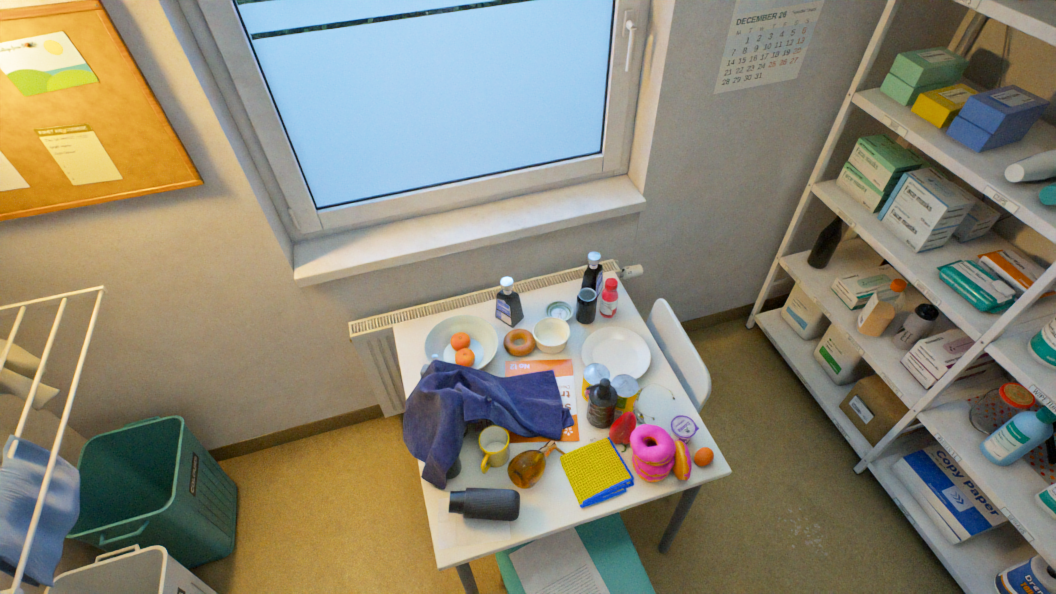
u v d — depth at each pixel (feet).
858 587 6.372
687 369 5.479
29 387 4.503
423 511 7.047
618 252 6.966
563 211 6.174
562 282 6.843
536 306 6.108
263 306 5.854
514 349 5.579
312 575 6.568
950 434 5.844
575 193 6.387
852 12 5.446
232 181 4.760
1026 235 5.840
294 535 6.882
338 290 6.010
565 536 5.369
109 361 5.763
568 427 5.092
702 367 5.221
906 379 6.307
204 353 6.080
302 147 5.183
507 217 6.123
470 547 4.413
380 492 7.225
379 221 6.036
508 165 6.033
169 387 6.290
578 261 6.859
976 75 5.938
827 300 7.125
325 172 5.436
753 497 7.086
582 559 5.226
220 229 5.054
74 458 6.203
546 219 6.087
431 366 4.915
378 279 6.070
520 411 5.136
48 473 3.567
